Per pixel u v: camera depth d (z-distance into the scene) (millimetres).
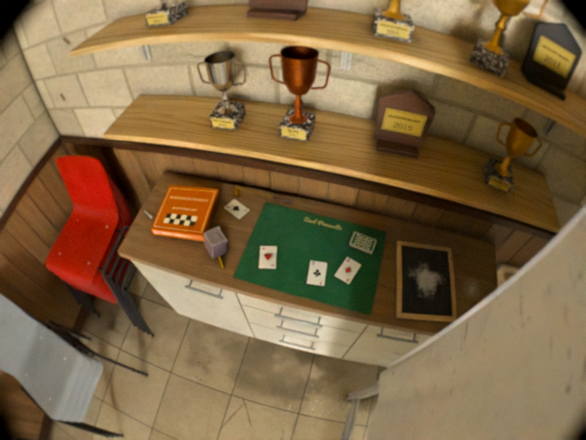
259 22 570
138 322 1621
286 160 817
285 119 827
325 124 887
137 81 969
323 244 1152
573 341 201
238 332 1737
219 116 838
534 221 718
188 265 1102
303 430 1532
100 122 1196
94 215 1443
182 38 562
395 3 488
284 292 1051
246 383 1684
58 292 1544
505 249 1200
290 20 575
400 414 649
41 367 1041
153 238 1161
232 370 1724
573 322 210
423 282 1063
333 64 789
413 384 653
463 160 827
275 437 1506
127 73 941
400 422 620
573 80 527
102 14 720
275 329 1460
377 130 809
